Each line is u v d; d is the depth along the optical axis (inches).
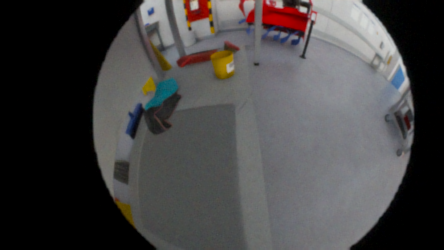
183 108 13.18
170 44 63.58
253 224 6.32
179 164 8.96
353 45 68.69
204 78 16.86
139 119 18.66
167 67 30.29
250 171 9.24
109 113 4.98
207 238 4.81
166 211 5.60
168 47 65.24
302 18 29.17
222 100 13.90
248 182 8.66
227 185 8.32
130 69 8.78
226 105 13.25
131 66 8.82
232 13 55.22
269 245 4.77
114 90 5.70
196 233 4.94
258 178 8.88
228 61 14.09
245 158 9.92
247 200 7.71
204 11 39.48
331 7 37.73
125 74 7.75
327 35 68.50
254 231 5.86
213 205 7.11
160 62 26.53
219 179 8.58
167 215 5.33
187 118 12.12
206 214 6.48
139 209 4.03
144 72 13.35
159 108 12.46
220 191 7.95
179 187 7.60
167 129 10.71
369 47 58.68
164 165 8.61
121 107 8.03
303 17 28.94
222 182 8.44
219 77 16.13
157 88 14.53
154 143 9.89
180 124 11.62
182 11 39.97
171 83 15.16
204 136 10.90
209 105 13.43
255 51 28.02
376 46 49.27
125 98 8.93
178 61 19.27
